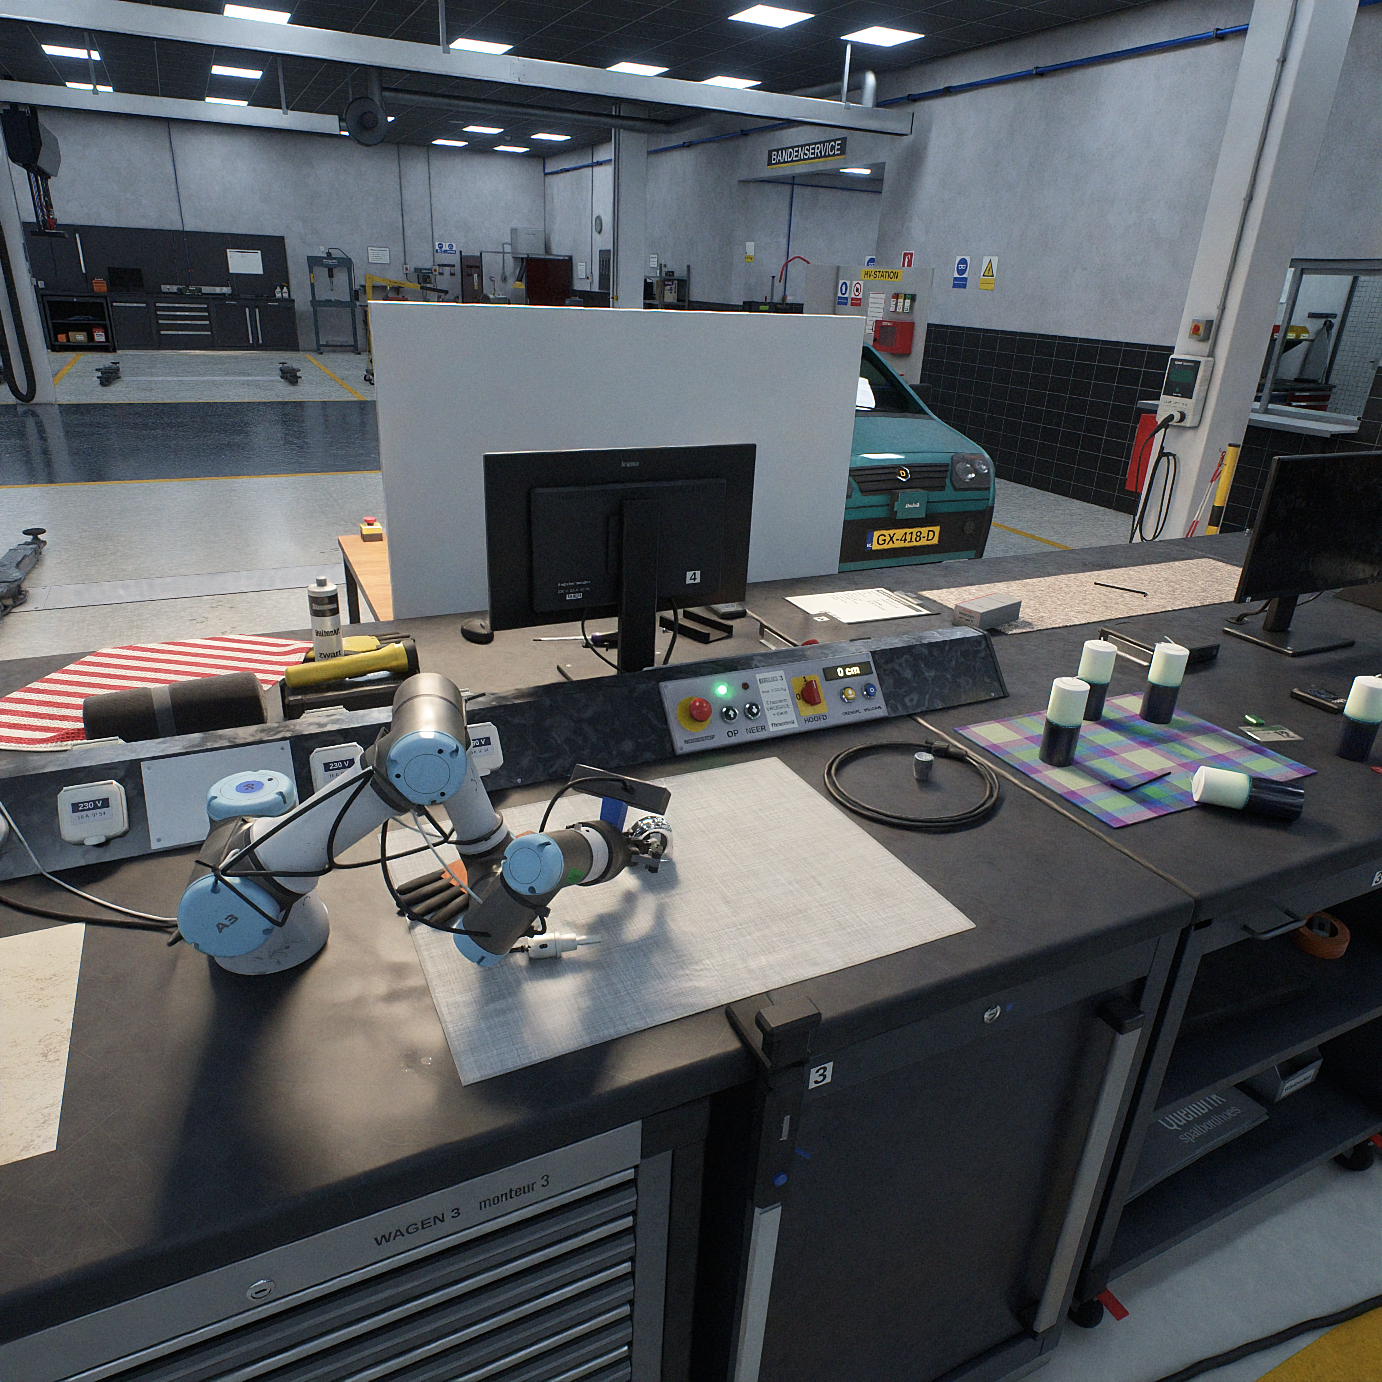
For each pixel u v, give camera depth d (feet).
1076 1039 4.422
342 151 60.580
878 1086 3.875
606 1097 3.120
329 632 5.626
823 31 29.212
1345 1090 6.932
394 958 3.684
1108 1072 4.419
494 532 5.617
